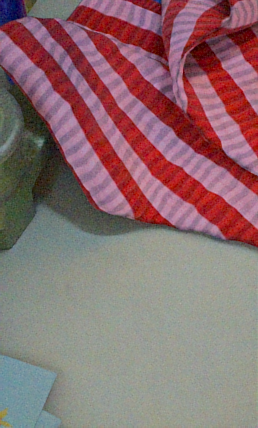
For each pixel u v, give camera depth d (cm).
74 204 36.7
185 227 35.7
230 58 39.2
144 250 35.6
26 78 33.8
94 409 32.4
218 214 35.7
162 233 35.9
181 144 37.4
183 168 36.9
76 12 41.3
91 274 35.1
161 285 34.8
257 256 35.3
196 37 36.6
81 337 33.8
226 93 38.2
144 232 35.9
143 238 35.8
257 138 37.0
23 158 33.7
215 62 39.0
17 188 34.0
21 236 36.0
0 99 32.2
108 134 35.5
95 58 37.0
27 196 35.0
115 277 35.0
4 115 31.9
